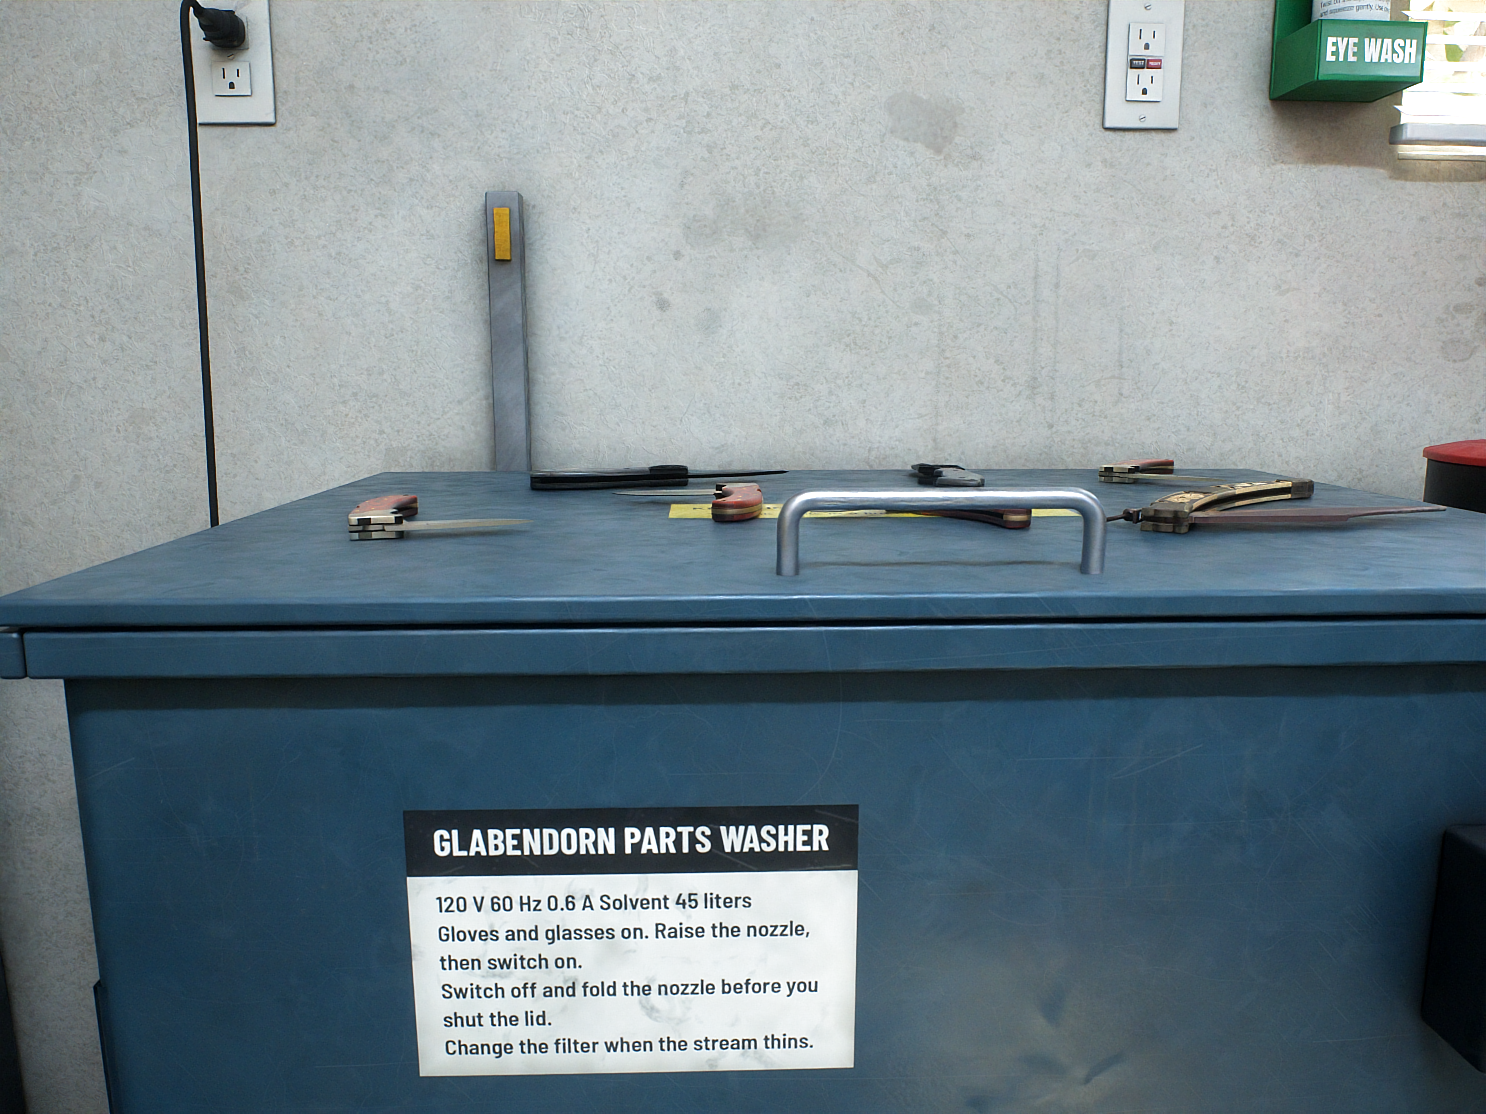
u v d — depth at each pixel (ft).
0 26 3.083
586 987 1.603
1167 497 2.211
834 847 1.578
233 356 3.269
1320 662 1.516
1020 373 3.363
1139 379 3.380
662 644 1.477
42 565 3.358
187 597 1.445
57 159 3.152
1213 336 3.364
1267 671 1.556
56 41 3.096
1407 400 3.421
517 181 3.212
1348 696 1.568
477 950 1.586
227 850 1.547
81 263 3.206
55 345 3.244
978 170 3.253
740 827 1.567
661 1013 1.614
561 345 3.299
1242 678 1.557
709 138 3.210
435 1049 1.612
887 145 3.231
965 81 3.207
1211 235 3.311
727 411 3.352
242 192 3.188
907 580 1.557
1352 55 2.989
